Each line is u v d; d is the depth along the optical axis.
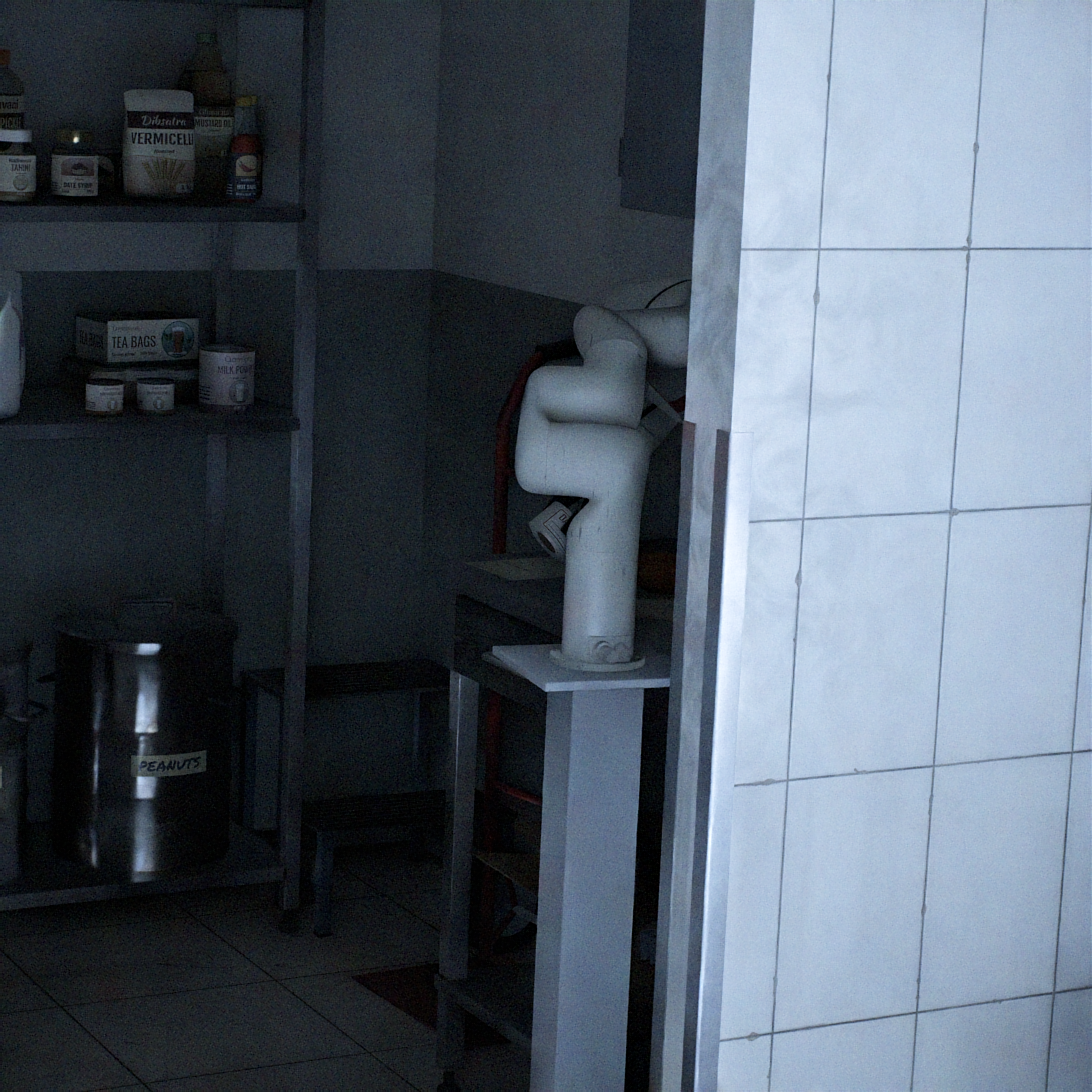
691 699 3.425
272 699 6.128
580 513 3.969
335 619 6.162
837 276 3.351
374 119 6.002
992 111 3.408
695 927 3.438
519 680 4.556
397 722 6.272
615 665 3.961
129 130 5.391
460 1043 4.905
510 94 5.784
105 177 5.554
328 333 6.040
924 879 3.560
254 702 5.992
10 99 5.432
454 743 4.809
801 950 3.495
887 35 3.324
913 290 3.401
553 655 3.996
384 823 5.729
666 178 4.667
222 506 5.949
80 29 5.689
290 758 5.661
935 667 3.511
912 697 3.504
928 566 3.480
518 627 4.551
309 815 5.761
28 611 5.850
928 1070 3.615
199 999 5.333
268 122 5.899
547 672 3.941
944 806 3.554
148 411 5.464
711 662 3.379
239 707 6.097
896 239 3.378
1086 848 3.667
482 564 4.743
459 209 5.998
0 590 5.816
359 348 6.077
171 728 5.588
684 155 4.617
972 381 3.462
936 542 3.480
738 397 3.319
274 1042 5.135
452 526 6.093
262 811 6.163
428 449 6.173
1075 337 3.519
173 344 5.661
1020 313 3.476
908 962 3.571
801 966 3.499
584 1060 4.068
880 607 3.459
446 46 6.014
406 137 6.042
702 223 3.355
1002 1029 3.657
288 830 5.686
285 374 6.012
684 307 4.180
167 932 5.695
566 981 4.037
